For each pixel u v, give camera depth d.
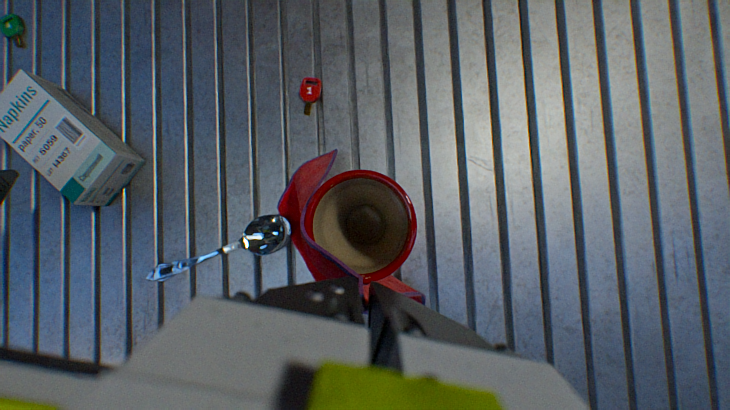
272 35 0.295
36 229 0.306
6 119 0.272
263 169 0.289
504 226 0.275
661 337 0.257
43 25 0.313
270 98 0.292
